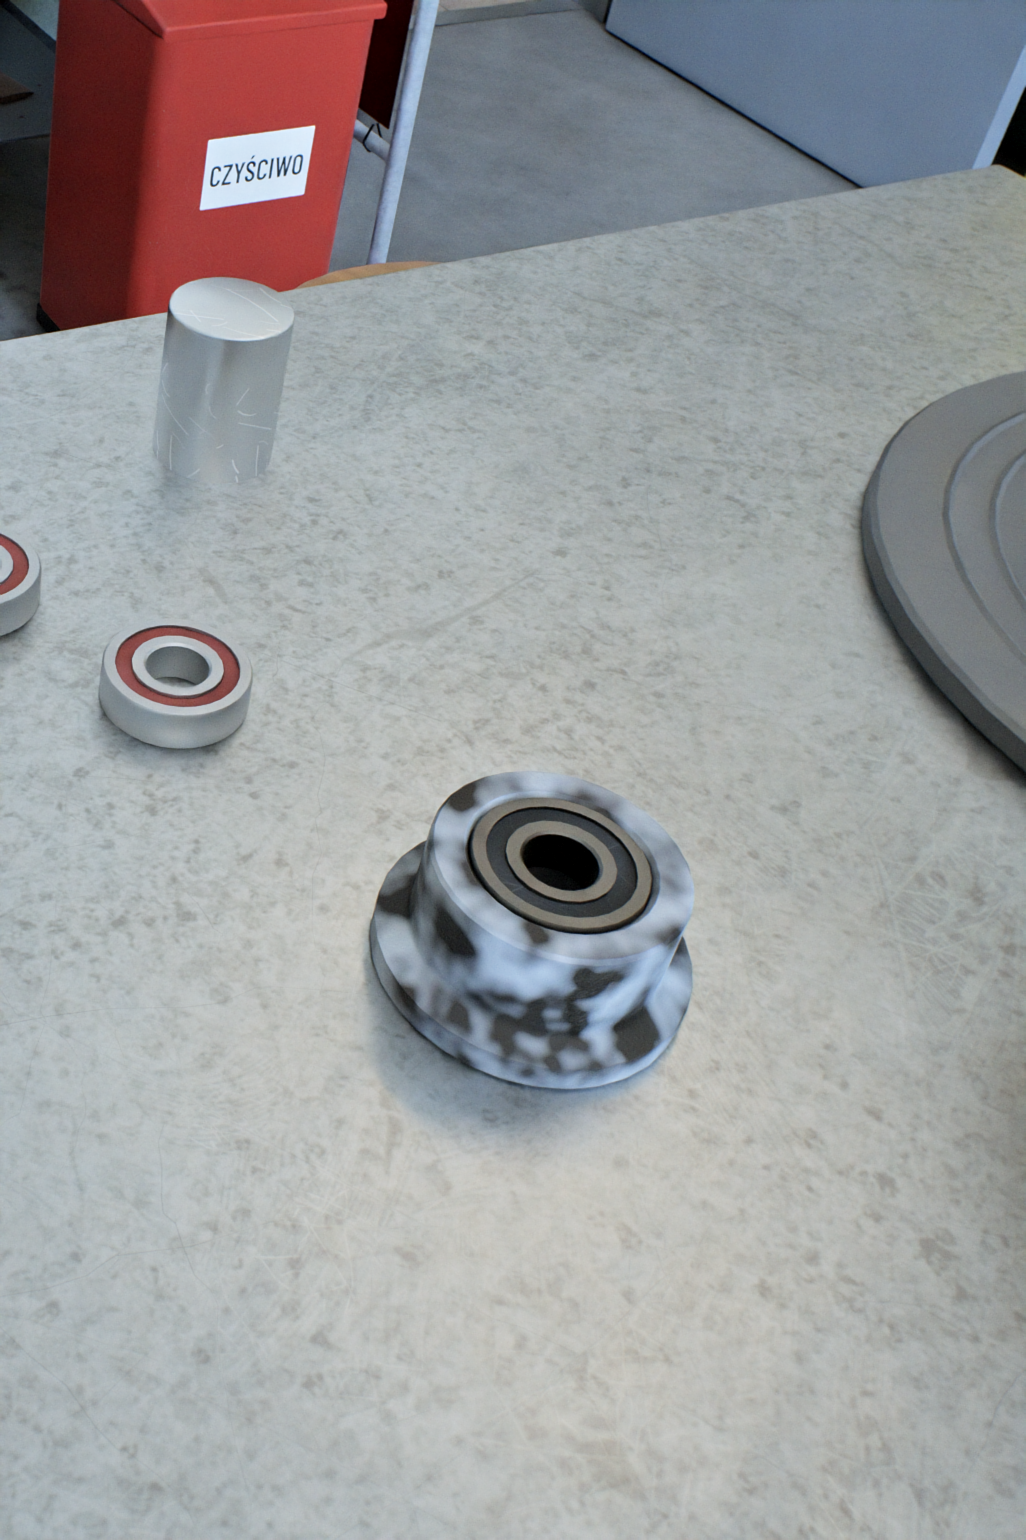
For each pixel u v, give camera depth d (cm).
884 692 57.5
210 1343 38.5
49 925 47.3
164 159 208.8
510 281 77.6
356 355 71.7
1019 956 49.0
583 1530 35.9
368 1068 44.4
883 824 52.7
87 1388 37.5
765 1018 46.6
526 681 56.6
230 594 58.9
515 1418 37.7
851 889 50.5
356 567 60.6
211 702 52.7
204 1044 44.6
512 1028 44.2
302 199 221.4
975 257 82.8
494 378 71.1
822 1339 39.6
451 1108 43.7
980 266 82.1
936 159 291.2
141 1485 36.0
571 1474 36.8
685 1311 39.9
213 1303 39.2
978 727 56.0
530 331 74.3
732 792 53.2
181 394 62.2
